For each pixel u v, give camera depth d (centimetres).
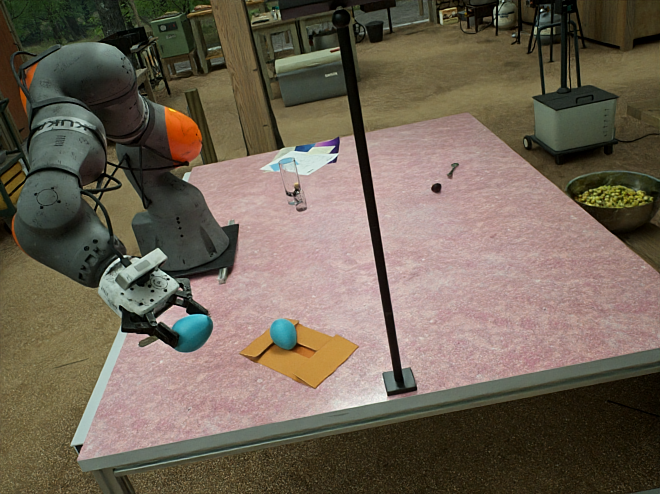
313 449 195.1
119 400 125.9
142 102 139.6
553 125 354.2
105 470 115.1
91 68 115.9
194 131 159.0
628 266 135.5
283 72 608.4
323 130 524.5
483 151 216.7
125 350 142.6
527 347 117.2
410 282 146.4
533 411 192.3
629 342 113.2
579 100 352.7
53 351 278.6
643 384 194.0
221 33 265.3
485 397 115.2
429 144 234.3
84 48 116.6
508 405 196.6
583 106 346.6
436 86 589.8
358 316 137.4
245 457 197.4
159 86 858.4
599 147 359.4
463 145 226.2
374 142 249.1
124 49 688.1
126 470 115.5
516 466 174.8
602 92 358.3
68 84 116.1
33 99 112.2
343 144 254.4
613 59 558.4
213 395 121.7
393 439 192.6
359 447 192.2
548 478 169.2
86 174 107.4
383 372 116.6
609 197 195.2
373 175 215.5
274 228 189.9
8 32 730.9
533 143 403.7
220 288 161.3
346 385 117.0
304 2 79.8
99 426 119.6
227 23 263.6
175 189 165.8
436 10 933.1
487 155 212.5
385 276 102.1
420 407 114.0
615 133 392.7
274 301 150.1
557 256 144.7
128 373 134.0
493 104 500.7
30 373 265.7
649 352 110.8
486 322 126.7
